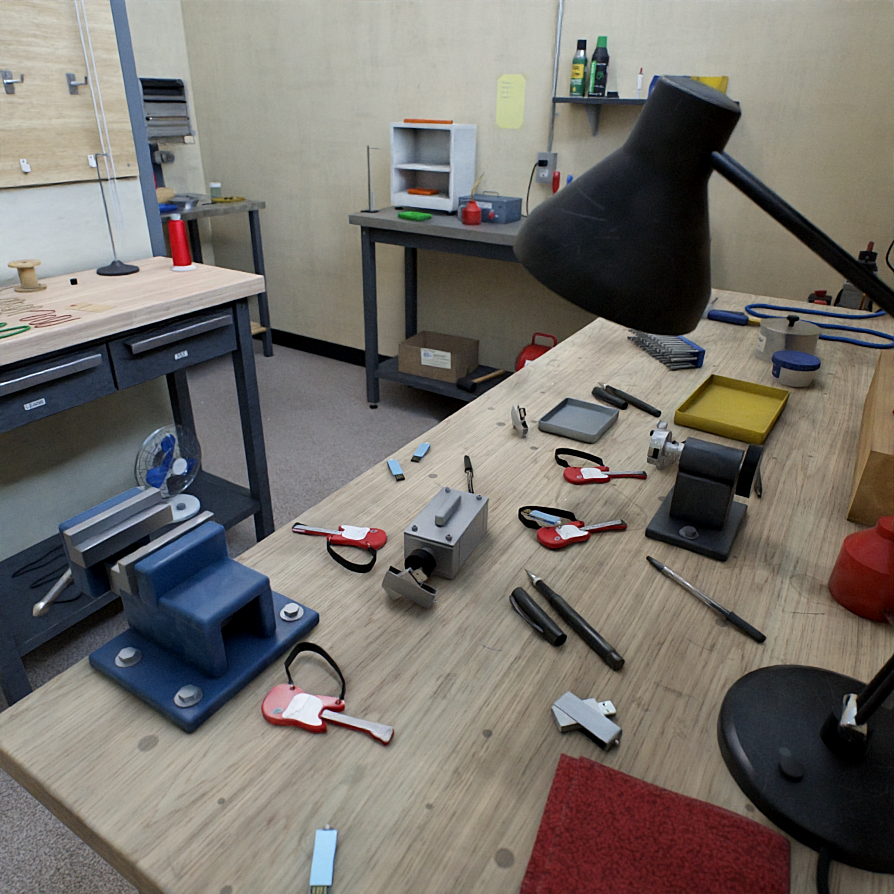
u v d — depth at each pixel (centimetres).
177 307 162.0
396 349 358.1
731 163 39.3
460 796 47.0
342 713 53.2
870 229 227.6
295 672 56.9
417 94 296.2
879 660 59.4
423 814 45.8
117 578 54.1
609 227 39.0
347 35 303.1
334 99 319.5
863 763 47.4
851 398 113.6
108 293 163.8
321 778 48.0
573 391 113.8
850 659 59.5
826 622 63.7
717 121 36.8
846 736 47.1
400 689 55.5
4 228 166.5
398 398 336.5
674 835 43.9
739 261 253.2
